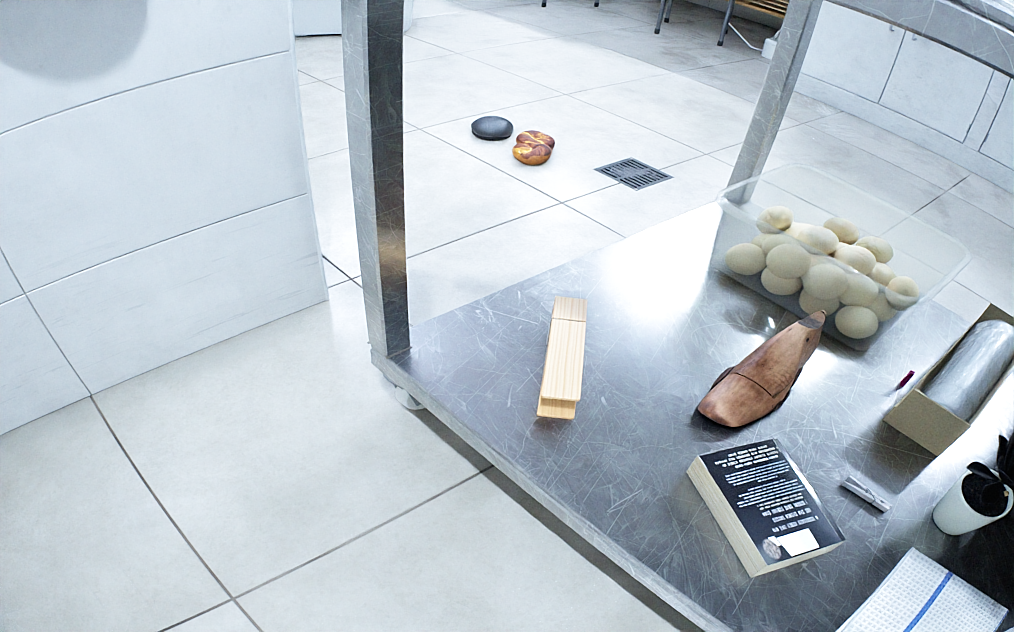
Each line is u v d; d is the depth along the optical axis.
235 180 0.929
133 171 0.810
